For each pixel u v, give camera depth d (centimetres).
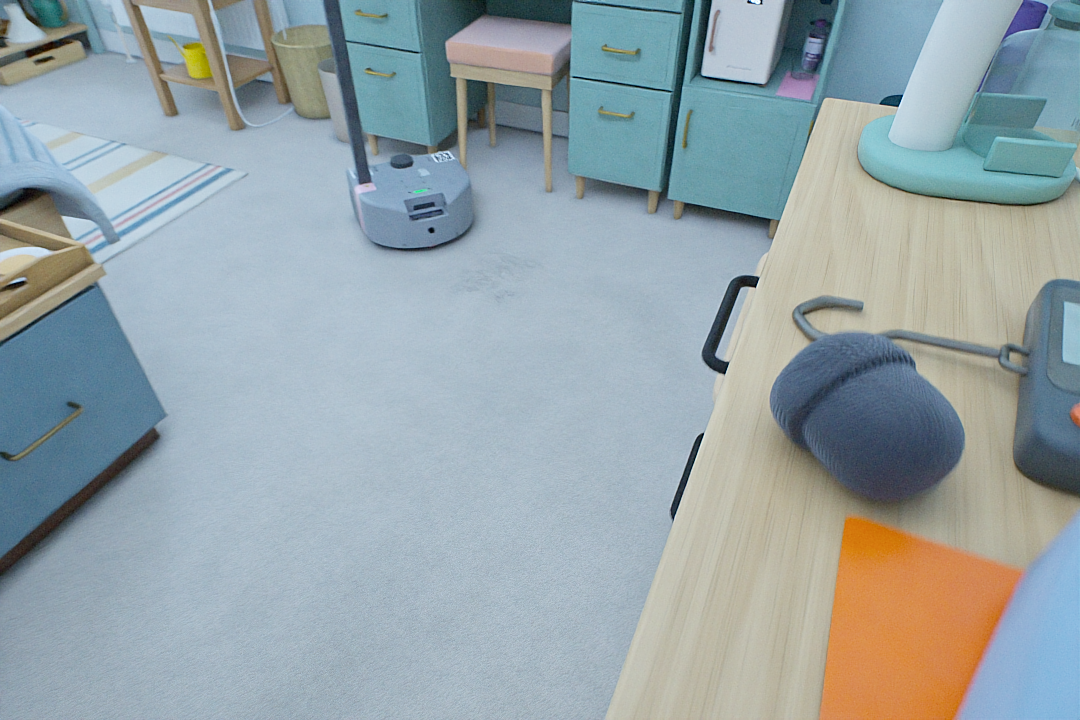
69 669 117.7
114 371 135.0
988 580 26.5
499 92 272.1
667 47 189.9
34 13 340.1
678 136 203.9
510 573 130.4
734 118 194.2
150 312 189.4
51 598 127.3
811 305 38.4
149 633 122.2
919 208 47.1
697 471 30.5
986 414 32.9
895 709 22.9
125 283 199.3
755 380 34.7
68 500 139.1
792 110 187.1
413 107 234.3
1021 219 45.9
